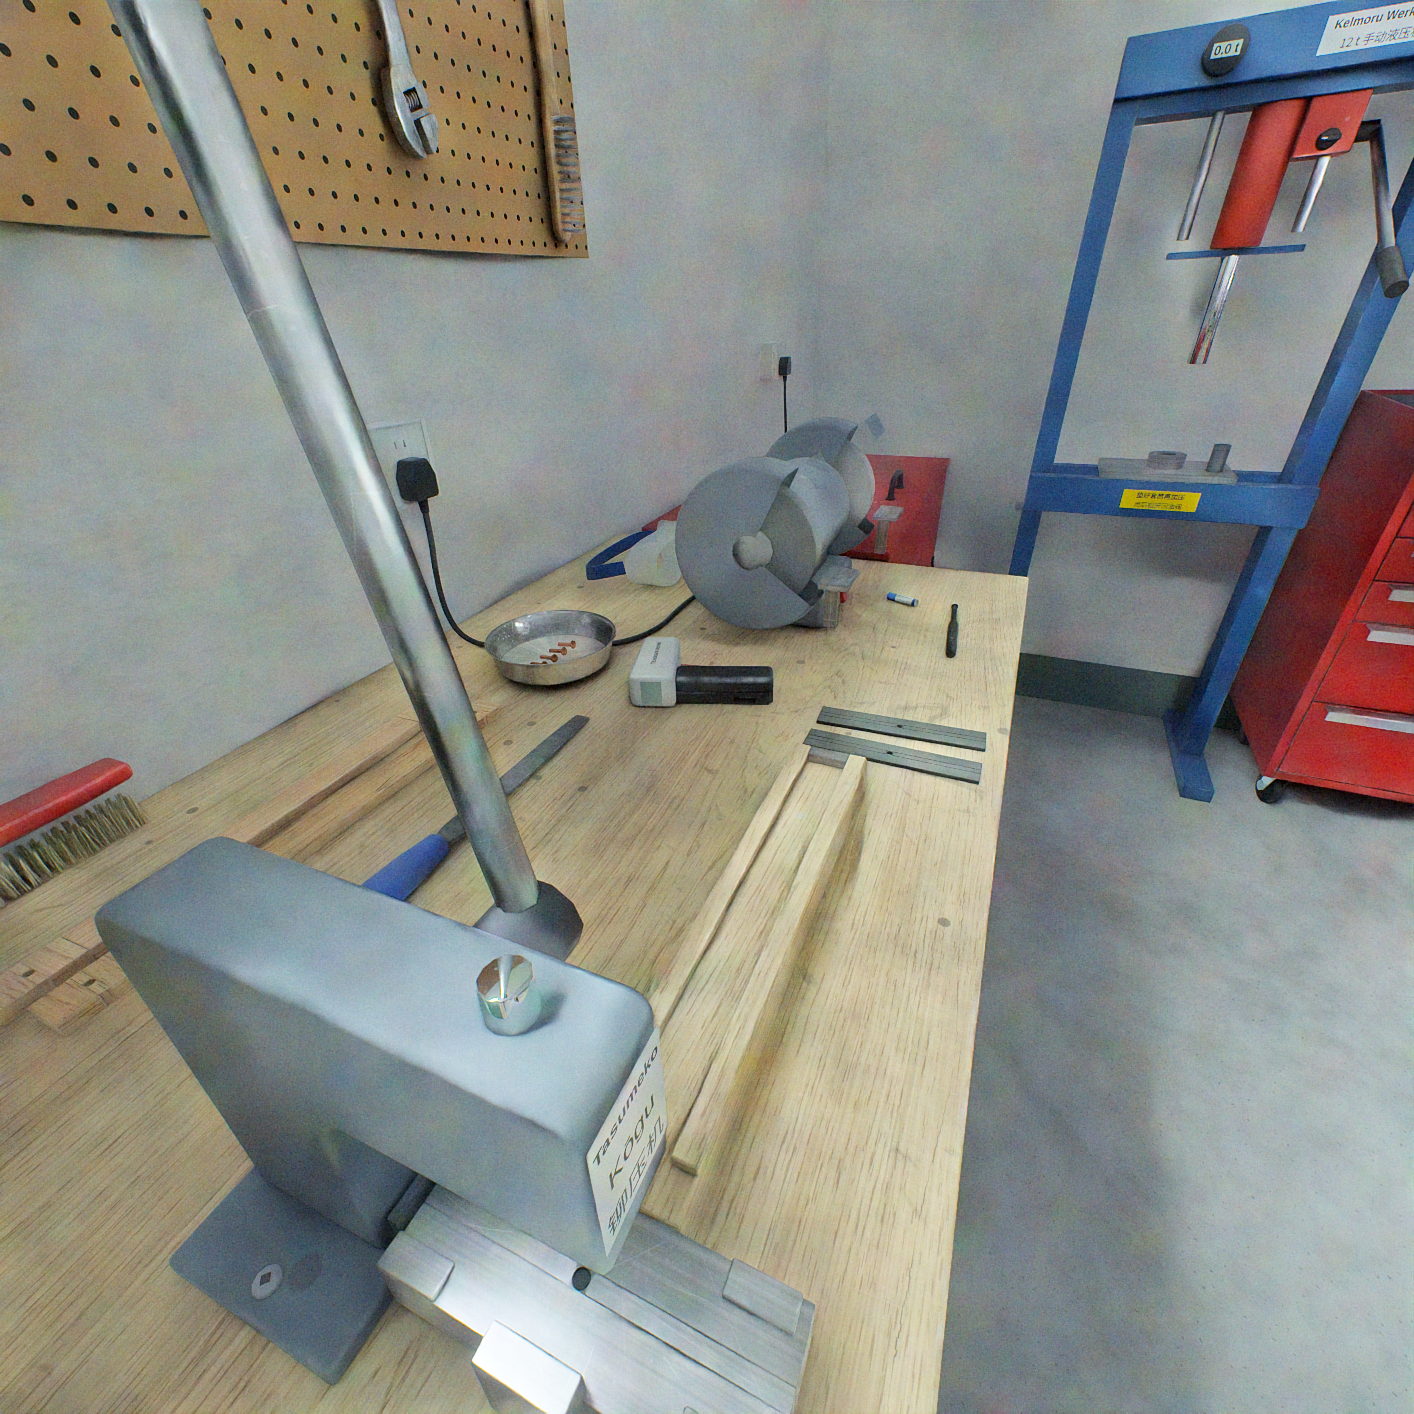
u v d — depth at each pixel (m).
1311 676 1.644
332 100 0.645
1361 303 1.483
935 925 0.475
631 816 0.582
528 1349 0.258
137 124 0.521
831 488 0.864
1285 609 1.865
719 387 1.572
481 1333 0.274
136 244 0.553
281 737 0.704
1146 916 1.569
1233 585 2.015
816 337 2.140
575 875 0.525
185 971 0.232
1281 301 1.701
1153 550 2.051
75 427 0.538
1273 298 1.704
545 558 1.097
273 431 0.672
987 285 1.910
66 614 0.553
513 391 0.962
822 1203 0.334
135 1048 0.415
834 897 0.499
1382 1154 1.149
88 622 0.567
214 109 0.146
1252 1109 1.209
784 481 0.771
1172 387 1.857
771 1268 0.313
